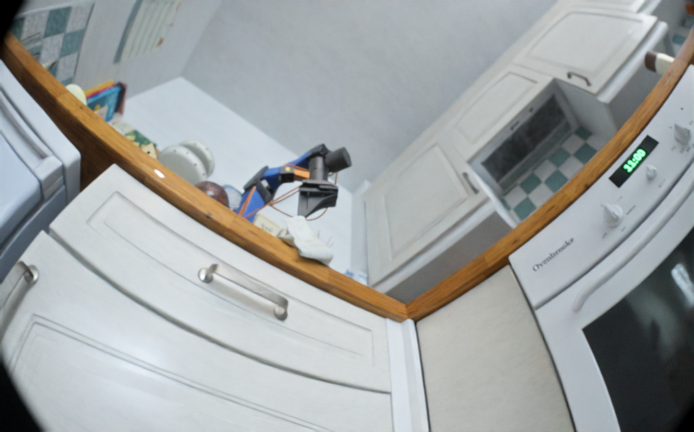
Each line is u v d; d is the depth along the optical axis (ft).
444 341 1.529
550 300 1.118
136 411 0.506
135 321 0.730
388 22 4.767
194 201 1.248
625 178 0.975
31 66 0.627
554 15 3.547
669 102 0.778
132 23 2.337
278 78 5.417
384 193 5.561
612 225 0.946
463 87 5.551
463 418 1.085
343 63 5.283
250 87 5.493
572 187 1.268
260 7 4.459
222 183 4.210
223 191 1.512
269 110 5.839
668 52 1.643
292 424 0.889
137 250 0.920
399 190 5.087
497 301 1.397
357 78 5.481
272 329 1.184
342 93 5.672
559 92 3.165
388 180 5.707
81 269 0.654
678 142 0.700
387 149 6.474
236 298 1.148
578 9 3.015
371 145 6.411
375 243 4.734
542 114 3.402
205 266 1.137
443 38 4.927
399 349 1.648
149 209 1.076
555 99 3.240
